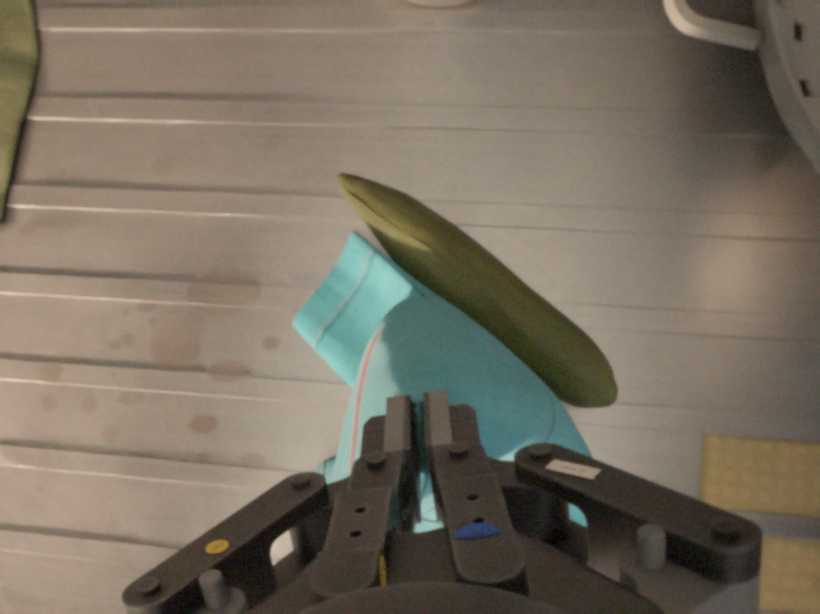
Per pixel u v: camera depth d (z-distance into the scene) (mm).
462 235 425
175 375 479
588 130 439
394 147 456
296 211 464
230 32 467
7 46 485
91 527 493
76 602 497
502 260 450
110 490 490
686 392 438
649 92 434
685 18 329
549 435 369
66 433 493
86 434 491
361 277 444
